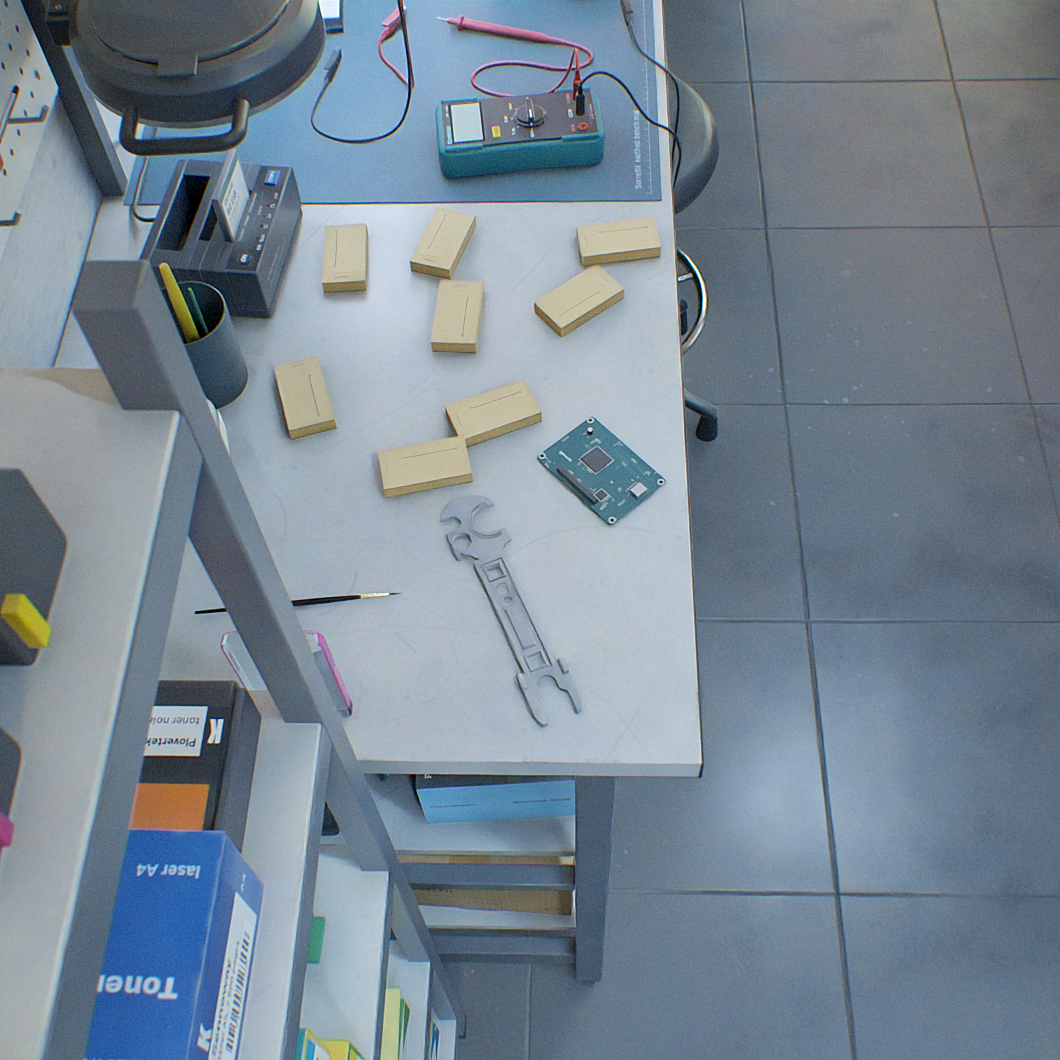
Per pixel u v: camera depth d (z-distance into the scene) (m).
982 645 2.005
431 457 1.117
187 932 0.605
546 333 1.209
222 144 0.754
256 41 0.775
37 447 0.483
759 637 2.025
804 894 1.804
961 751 1.911
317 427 1.146
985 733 1.926
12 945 0.382
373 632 1.042
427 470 1.110
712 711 1.959
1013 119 2.656
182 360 0.490
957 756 1.907
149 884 0.618
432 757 0.982
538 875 1.349
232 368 1.146
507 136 1.301
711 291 2.425
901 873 1.816
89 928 0.400
